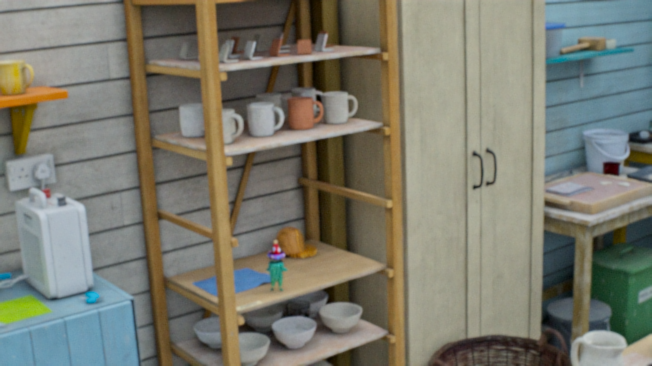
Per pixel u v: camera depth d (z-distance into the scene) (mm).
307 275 2916
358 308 3080
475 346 3374
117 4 2742
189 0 2438
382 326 3323
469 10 3129
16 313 2315
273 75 3131
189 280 2914
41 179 2629
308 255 3094
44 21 2606
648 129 4701
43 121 2657
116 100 2795
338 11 3197
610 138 4081
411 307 3191
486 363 3512
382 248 3241
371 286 3333
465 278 3358
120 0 2746
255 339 2888
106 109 2779
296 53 2771
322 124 2896
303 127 2804
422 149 3106
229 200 3121
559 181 3904
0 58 2542
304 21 3141
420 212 3139
